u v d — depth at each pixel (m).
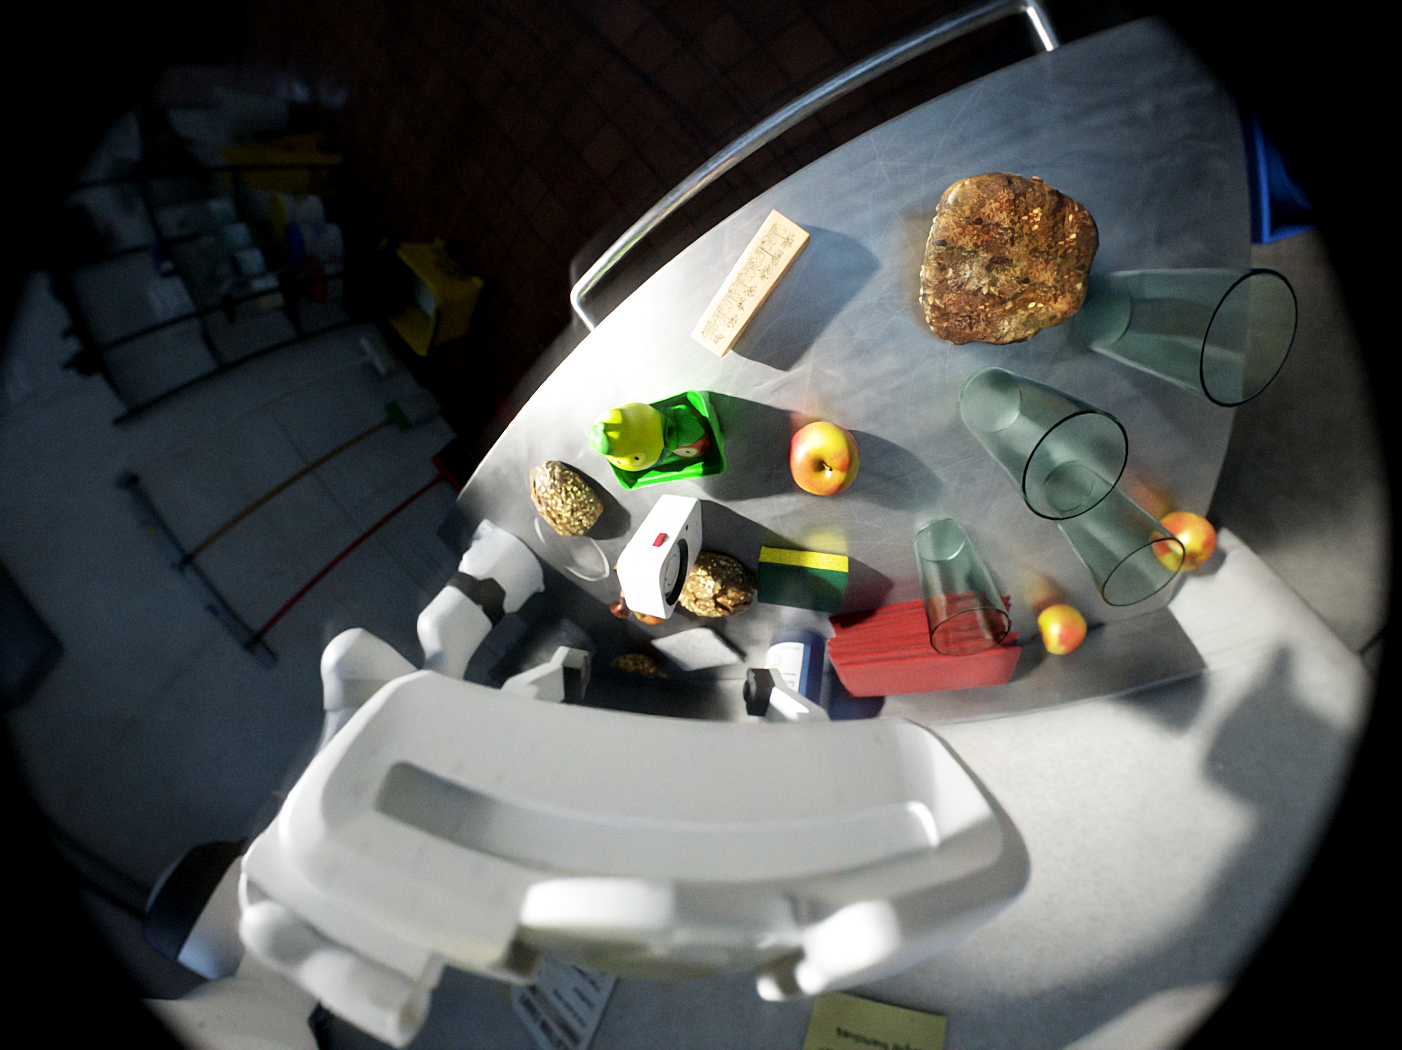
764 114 0.473
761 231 0.157
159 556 0.378
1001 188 0.073
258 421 0.715
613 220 0.792
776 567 0.339
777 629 0.461
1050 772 0.200
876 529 0.301
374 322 1.161
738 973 0.212
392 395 1.241
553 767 0.069
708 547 0.400
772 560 0.345
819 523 0.323
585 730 0.084
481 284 0.945
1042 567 0.241
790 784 0.071
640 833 0.057
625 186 0.705
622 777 0.070
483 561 0.505
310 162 0.538
